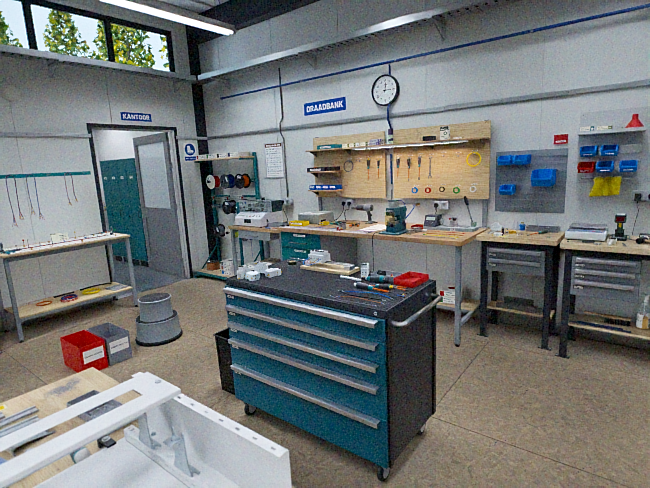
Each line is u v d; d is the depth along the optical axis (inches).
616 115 119.21
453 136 147.62
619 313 127.75
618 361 118.79
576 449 84.47
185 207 228.66
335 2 169.91
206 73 210.60
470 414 97.69
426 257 165.05
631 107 117.24
